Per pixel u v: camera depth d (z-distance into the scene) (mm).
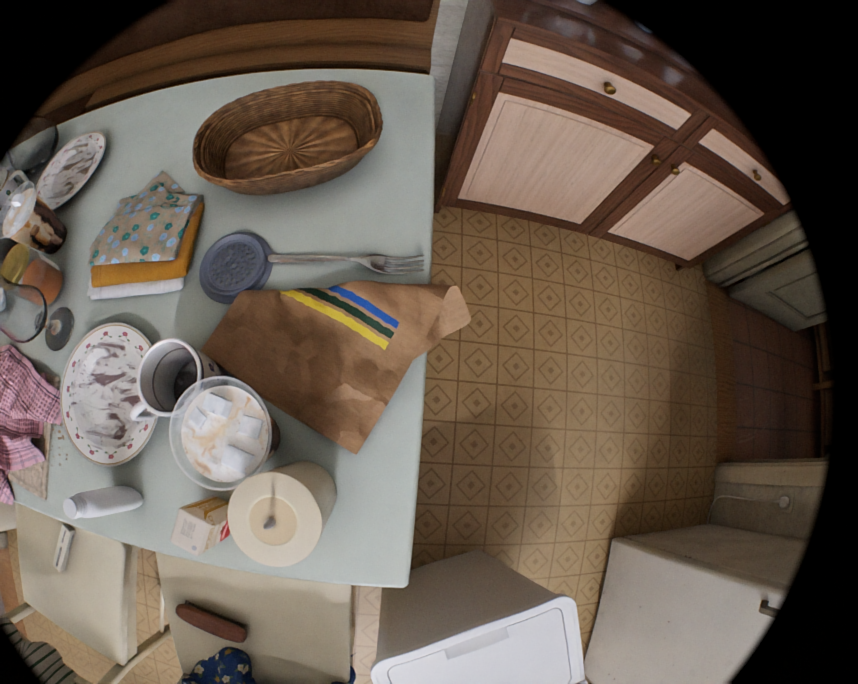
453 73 940
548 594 681
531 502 1219
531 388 1259
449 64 971
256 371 463
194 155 431
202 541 351
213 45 821
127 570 717
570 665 623
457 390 1246
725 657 488
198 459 341
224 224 494
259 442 346
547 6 474
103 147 484
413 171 515
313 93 472
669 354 1306
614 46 471
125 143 506
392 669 613
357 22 791
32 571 671
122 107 517
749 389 1322
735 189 703
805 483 718
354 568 455
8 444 427
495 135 844
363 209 504
